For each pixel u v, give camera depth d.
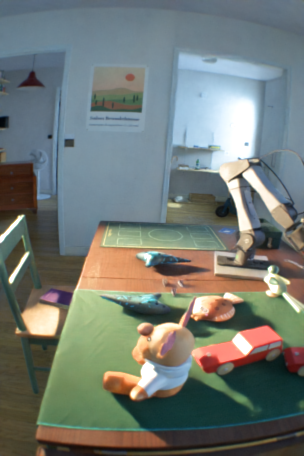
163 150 2.459
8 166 3.628
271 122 3.212
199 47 2.125
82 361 0.573
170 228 1.459
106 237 1.291
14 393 1.146
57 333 1.044
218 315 0.739
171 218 4.131
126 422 0.423
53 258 2.675
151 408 0.460
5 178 3.633
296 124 2.405
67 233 2.687
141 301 0.752
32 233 3.258
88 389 0.496
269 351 0.580
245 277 0.985
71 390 0.487
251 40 2.097
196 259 1.129
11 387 1.181
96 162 2.468
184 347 0.447
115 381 0.479
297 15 1.638
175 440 0.387
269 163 3.333
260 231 1.015
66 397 0.467
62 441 0.364
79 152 2.427
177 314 0.773
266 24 2.001
